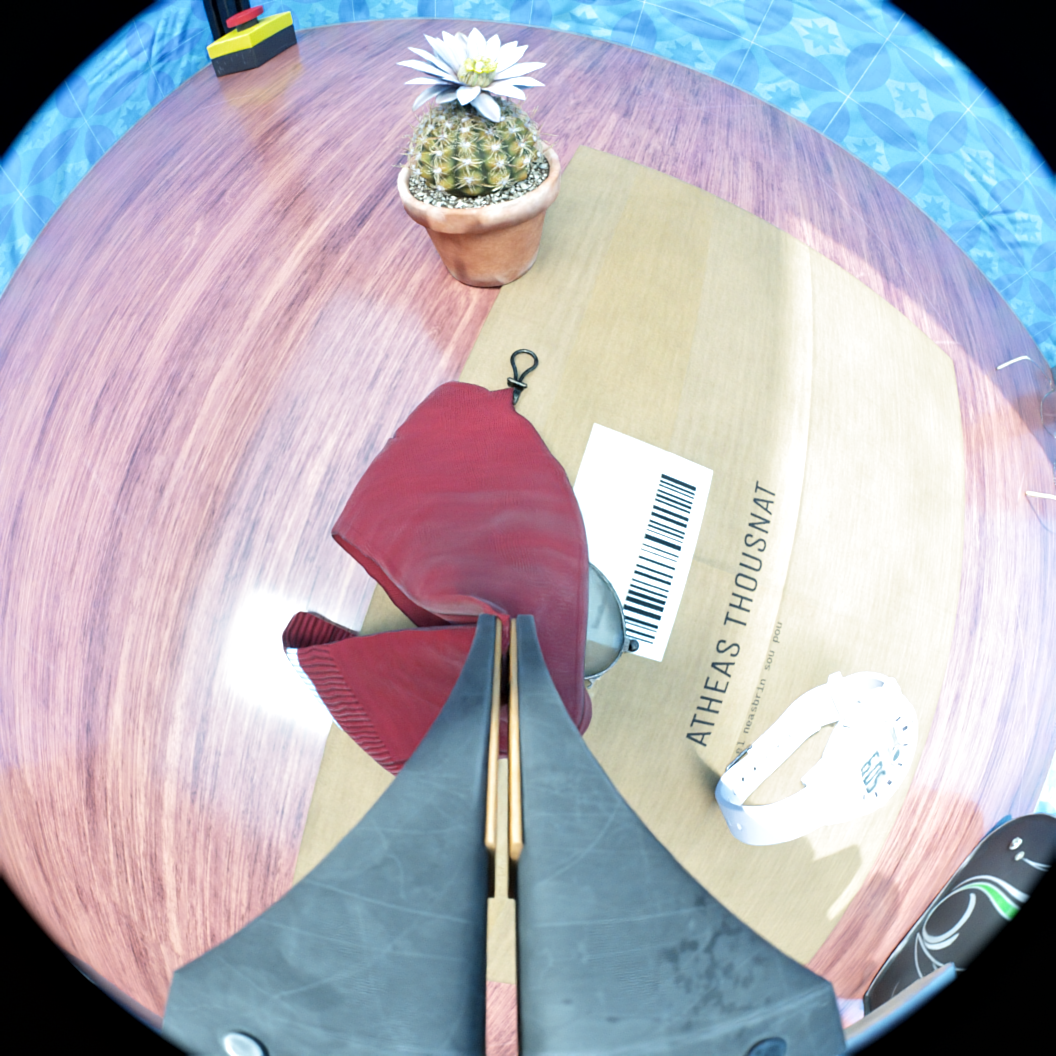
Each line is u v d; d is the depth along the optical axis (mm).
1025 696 178
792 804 107
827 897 142
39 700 126
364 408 169
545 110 214
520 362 173
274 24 183
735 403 179
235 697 146
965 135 129
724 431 176
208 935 115
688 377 179
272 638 151
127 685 139
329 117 202
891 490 181
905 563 176
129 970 84
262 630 151
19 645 129
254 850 133
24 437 149
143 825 125
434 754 57
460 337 177
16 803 101
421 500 137
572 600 125
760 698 159
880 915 141
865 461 182
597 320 179
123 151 195
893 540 177
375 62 221
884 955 131
